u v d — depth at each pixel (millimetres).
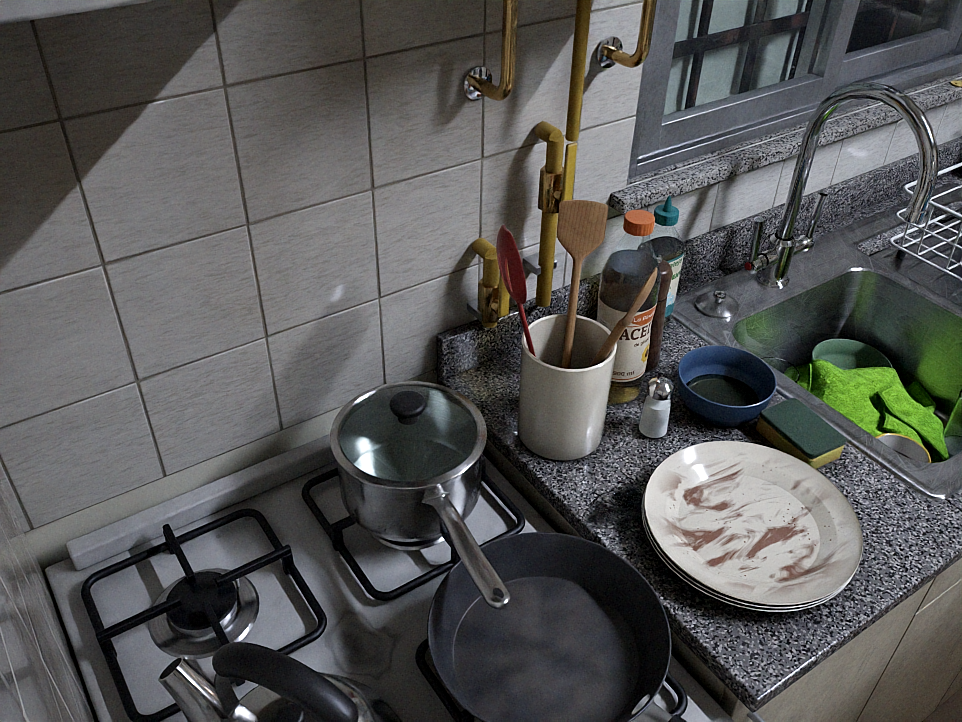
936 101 1579
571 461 1116
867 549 1015
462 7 959
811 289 1443
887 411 1412
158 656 934
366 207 1029
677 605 949
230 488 1084
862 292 1509
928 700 1611
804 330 1494
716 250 1448
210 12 811
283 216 972
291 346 1076
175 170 873
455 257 1153
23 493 972
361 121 963
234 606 969
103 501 1042
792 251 1402
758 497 1055
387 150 1003
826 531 1009
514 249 924
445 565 1015
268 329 1043
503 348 1272
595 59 1107
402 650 946
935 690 1595
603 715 843
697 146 1337
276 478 1117
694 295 1410
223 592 969
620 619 928
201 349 1004
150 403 1004
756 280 1450
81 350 919
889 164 1647
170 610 950
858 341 1553
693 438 1154
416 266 1123
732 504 1045
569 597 948
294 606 987
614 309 1108
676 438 1154
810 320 1490
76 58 768
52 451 965
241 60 851
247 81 868
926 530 1040
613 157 1222
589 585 957
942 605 1223
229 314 1000
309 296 1051
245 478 1097
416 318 1172
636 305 948
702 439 1153
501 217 1162
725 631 925
